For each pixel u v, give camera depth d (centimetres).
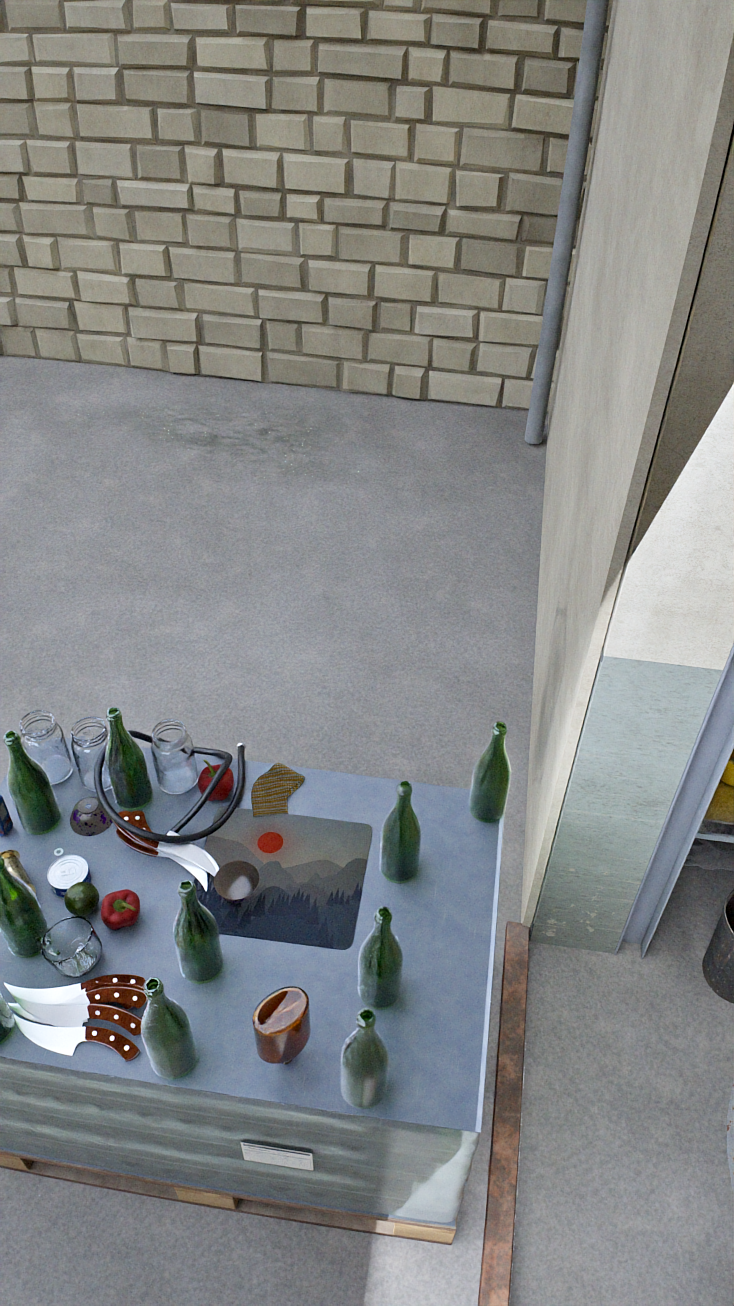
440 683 367.7
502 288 465.4
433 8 383.9
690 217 149.7
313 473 460.8
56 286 491.0
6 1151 231.6
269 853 222.1
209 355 508.0
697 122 151.5
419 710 357.6
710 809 274.0
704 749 231.5
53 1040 189.7
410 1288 227.9
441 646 381.9
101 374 515.7
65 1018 191.4
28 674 361.8
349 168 436.0
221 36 402.4
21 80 420.1
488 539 431.2
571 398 357.4
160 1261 229.2
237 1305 223.3
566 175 395.6
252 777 237.4
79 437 473.1
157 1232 233.9
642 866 259.8
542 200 432.4
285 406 501.4
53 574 401.8
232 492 447.2
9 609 385.9
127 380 512.4
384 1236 236.0
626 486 184.9
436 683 367.6
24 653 369.3
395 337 488.7
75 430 477.2
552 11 378.3
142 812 224.9
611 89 337.0
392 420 496.7
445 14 386.7
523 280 461.5
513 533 435.0
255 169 438.5
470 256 455.4
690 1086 265.3
